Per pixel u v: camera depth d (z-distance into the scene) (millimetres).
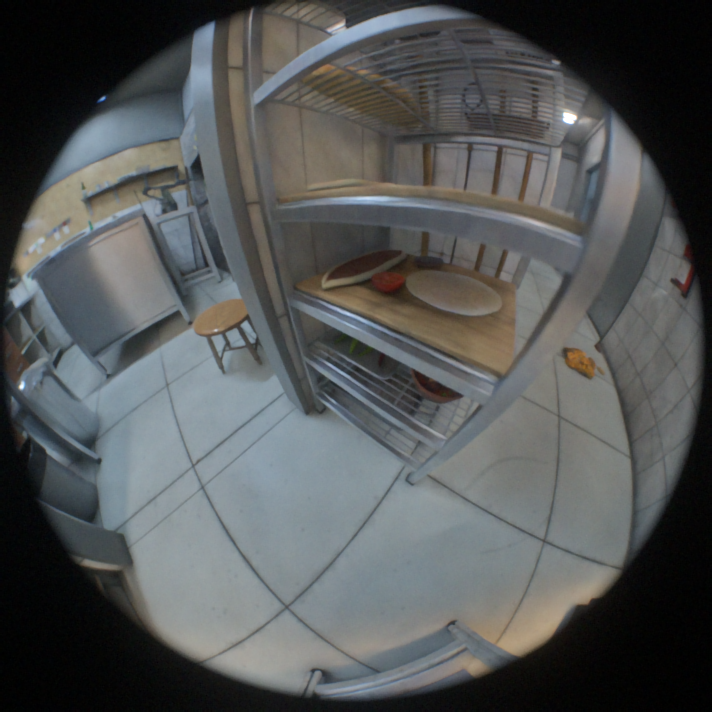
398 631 215
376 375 433
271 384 871
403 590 310
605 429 532
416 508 487
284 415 749
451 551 376
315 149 311
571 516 337
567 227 93
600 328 1130
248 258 327
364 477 571
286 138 258
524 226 102
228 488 518
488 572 303
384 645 183
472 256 828
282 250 341
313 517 475
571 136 1266
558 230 95
